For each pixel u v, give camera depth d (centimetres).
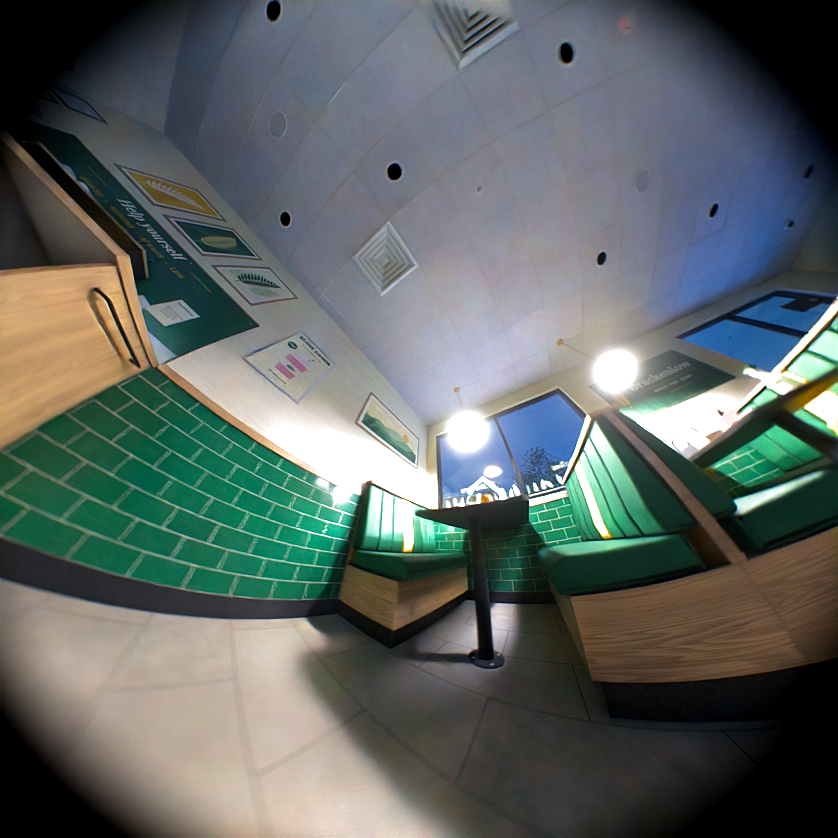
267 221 89.0
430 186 78.9
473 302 155.7
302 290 143.6
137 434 26.5
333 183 74.5
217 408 57.7
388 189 81.6
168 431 36.8
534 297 138.8
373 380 212.4
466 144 51.5
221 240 64.6
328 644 36.1
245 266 83.9
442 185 77.6
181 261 41.6
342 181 74.1
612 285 103.6
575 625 22.8
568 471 99.6
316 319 152.0
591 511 66.4
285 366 104.7
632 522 33.6
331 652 32.2
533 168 55.2
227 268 70.3
